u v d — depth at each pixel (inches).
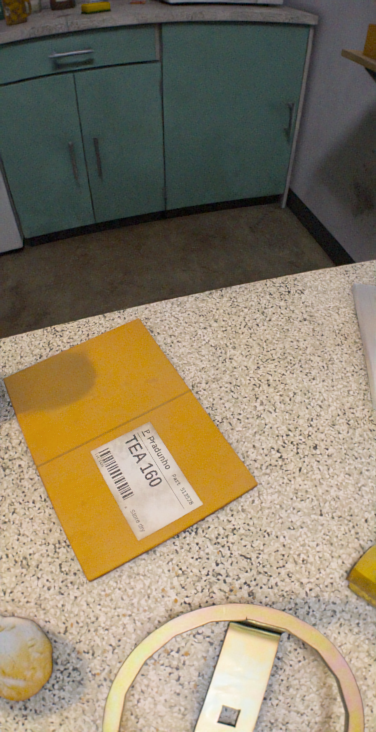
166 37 46.60
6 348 16.94
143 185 63.92
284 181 71.39
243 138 62.37
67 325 17.78
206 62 50.88
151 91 52.17
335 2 44.55
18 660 9.32
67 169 57.48
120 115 53.63
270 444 14.52
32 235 64.06
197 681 9.76
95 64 46.79
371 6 39.16
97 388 15.49
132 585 11.46
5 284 61.95
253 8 48.37
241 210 75.18
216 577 11.68
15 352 16.81
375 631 10.50
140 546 11.97
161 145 59.37
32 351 16.86
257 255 66.87
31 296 60.26
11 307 58.82
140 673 9.86
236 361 16.76
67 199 61.36
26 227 62.54
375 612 10.87
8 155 52.47
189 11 43.95
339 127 54.40
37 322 57.01
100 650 10.20
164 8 45.82
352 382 16.21
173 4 49.07
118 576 11.61
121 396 15.31
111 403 15.11
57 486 13.06
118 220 69.77
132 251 66.90
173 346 17.17
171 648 10.34
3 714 8.74
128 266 64.54
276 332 17.76
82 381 15.67
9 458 13.87
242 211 74.97
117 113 53.26
